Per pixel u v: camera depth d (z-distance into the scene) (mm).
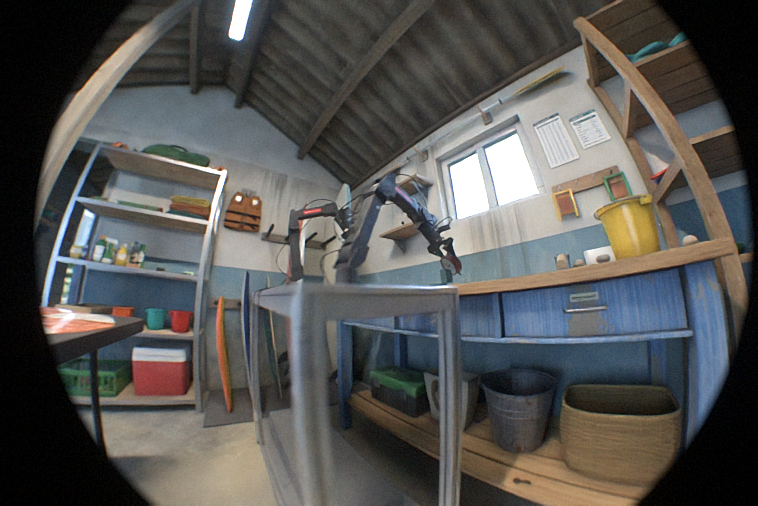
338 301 303
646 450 242
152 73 1139
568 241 846
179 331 1034
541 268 931
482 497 493
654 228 319
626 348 570
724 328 156
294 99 1855
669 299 262
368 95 1627
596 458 324
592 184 764
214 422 856
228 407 1005
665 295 270
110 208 852
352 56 1357
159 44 955
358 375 1942
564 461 409
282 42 1330
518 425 542
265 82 1701
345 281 530
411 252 1664
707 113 359
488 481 431
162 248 1253
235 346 1488
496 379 797
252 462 637
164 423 690
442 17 978
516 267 1033
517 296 547
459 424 403
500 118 1203
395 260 1795
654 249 313
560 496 298
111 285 923
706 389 153
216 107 1705
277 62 1489
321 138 2207
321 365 259
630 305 325
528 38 917
